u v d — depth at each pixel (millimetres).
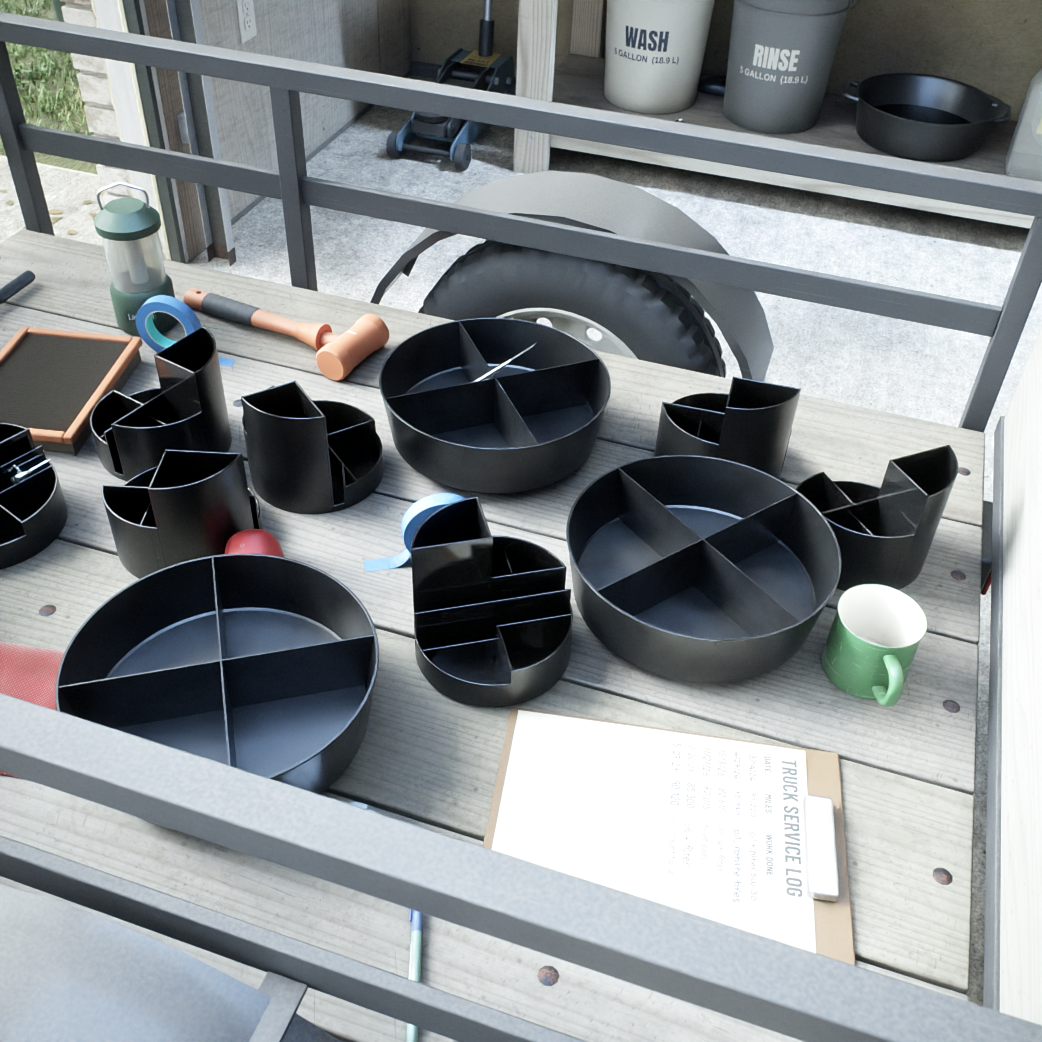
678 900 948
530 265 1633
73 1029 689
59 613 1176
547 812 1009
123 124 2386
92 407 1397
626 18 2818
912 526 1193
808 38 2715
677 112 2971
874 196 2795
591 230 1514
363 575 1236
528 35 2785
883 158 1338
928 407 2254
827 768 1058
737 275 1478
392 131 3032
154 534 1161
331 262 2613
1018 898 876
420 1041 855
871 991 557
